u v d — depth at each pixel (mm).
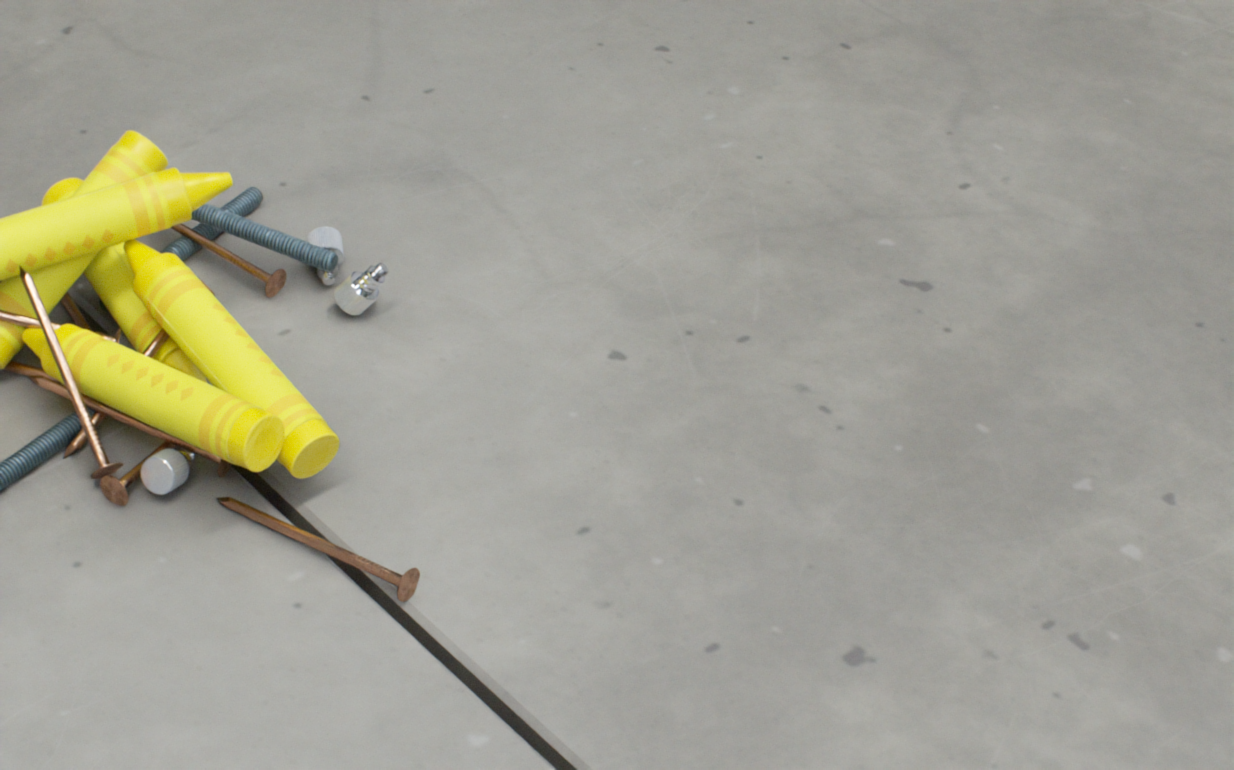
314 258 718
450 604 620
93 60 824
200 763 572
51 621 607
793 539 646
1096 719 597
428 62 832
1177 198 787
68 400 678
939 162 797
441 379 693
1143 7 890
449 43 843
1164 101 836
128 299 687
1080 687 606
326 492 652
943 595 631
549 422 680
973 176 791
